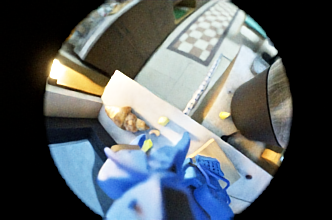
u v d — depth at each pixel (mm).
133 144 102
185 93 1163
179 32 1275
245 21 586
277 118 83
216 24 1141
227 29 1088
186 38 1235
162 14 803
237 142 259
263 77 120
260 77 133
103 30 468
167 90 1218
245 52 271
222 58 1088
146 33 880
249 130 184
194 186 82
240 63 276
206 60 1138
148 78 1299
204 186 67
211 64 1118
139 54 1043
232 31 1065
